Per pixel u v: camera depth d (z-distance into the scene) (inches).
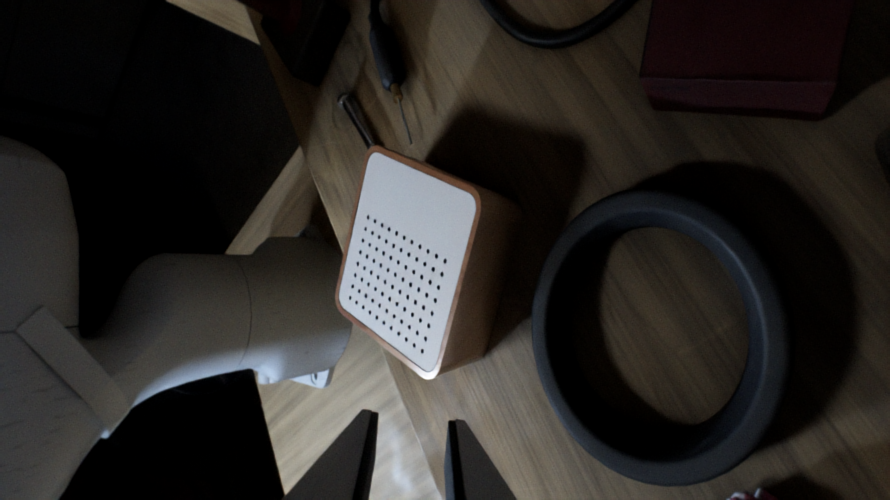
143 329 15.36
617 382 10.26
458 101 12.96
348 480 3.45
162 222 69.55
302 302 20.73
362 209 11.88
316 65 15.87
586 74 10.82
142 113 108.08
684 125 9.57
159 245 66.61
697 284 9.37
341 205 15.74
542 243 11.38
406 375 13.88
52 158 61.78
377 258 11.53
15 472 12.32
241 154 82.64
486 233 10.26
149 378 15.57
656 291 9.83
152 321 15.58
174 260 17.11
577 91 10.94
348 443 3.91
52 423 13.00
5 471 12.14
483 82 12.49
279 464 26.12
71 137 66.39
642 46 10.10
